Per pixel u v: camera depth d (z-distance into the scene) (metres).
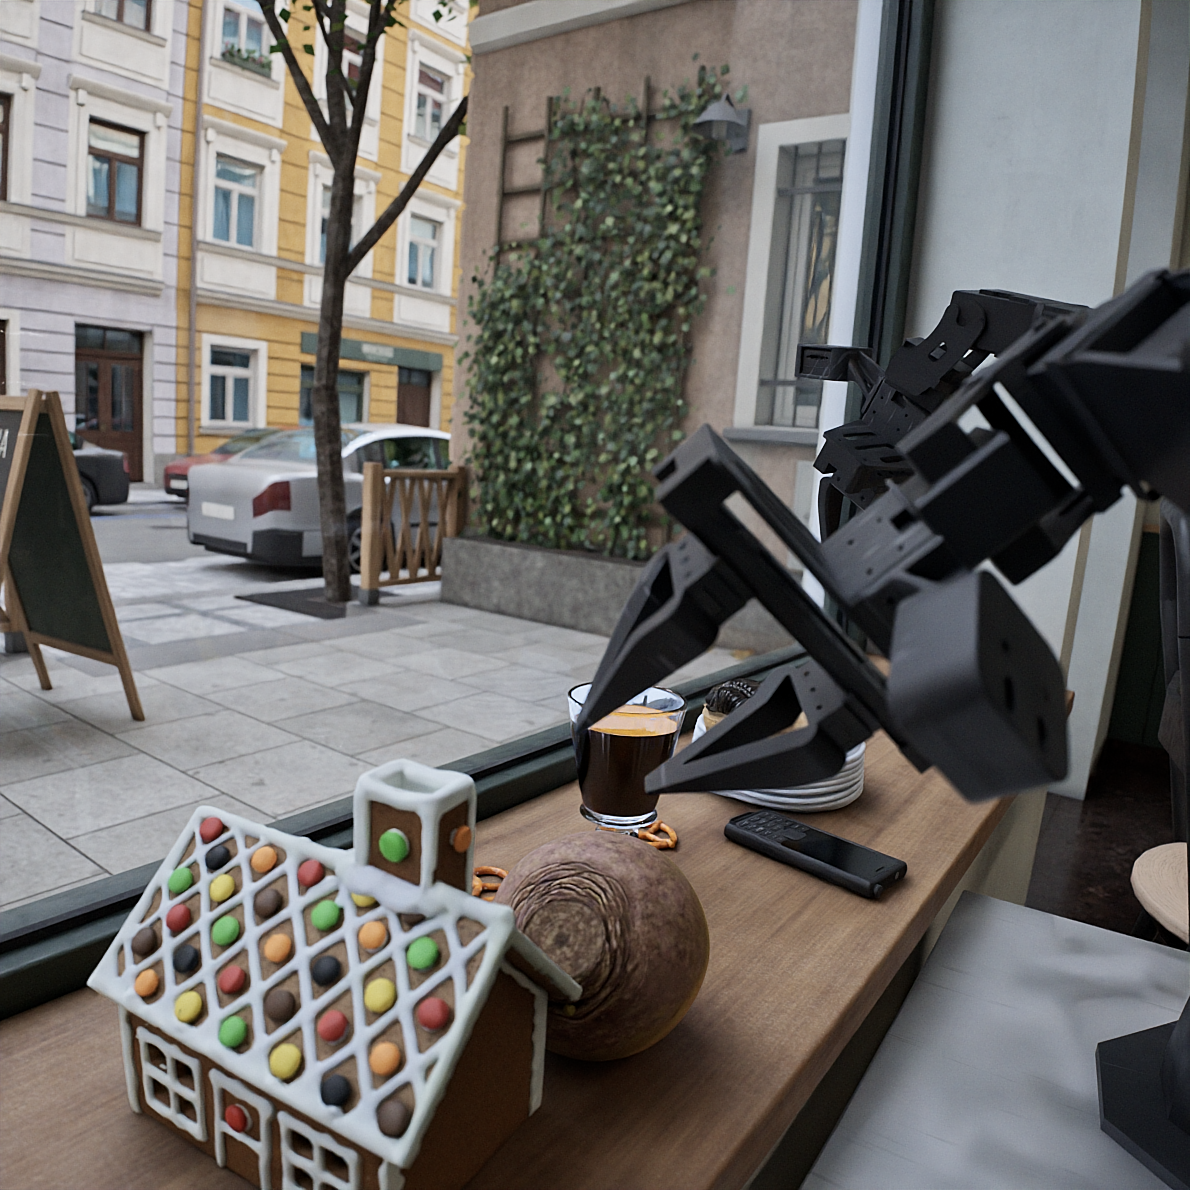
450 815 0.364
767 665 1.263
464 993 0.331
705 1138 0.411
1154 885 0.963
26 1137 0.369
